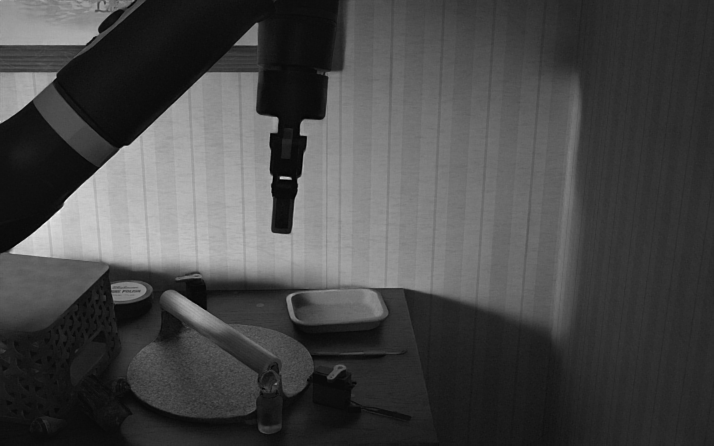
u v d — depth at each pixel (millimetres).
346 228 1494
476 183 1480
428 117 1441
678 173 1048
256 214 1478
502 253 1523
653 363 1126
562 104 1445
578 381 1426
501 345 1578
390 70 1414
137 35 963
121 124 976
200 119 1423
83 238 1476
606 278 1293
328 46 1126
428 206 1489
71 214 1462
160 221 1474
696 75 999
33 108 975
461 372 1591
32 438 1157
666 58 1079
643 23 1149
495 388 1605
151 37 962
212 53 987
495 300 1550
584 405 1397
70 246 1480
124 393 1231
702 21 983
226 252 1497
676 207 1054
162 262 1497
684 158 1032
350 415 1209
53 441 1152
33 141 963
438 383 1596
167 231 1480
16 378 1166
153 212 1468
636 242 1179
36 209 983
